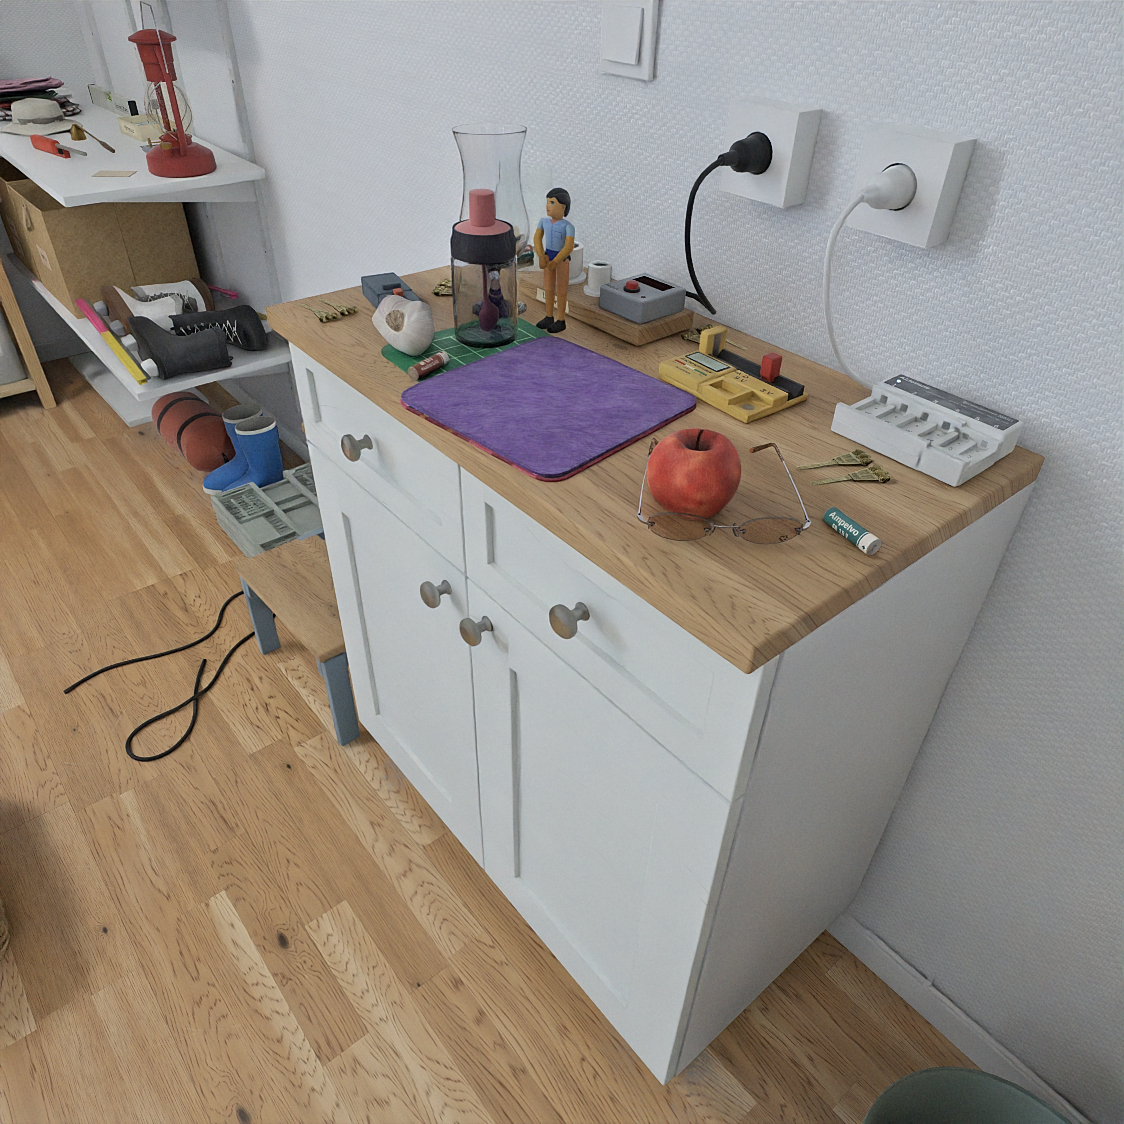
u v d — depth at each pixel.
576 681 0.790
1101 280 0.681
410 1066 1.124
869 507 0.681
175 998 1.187
